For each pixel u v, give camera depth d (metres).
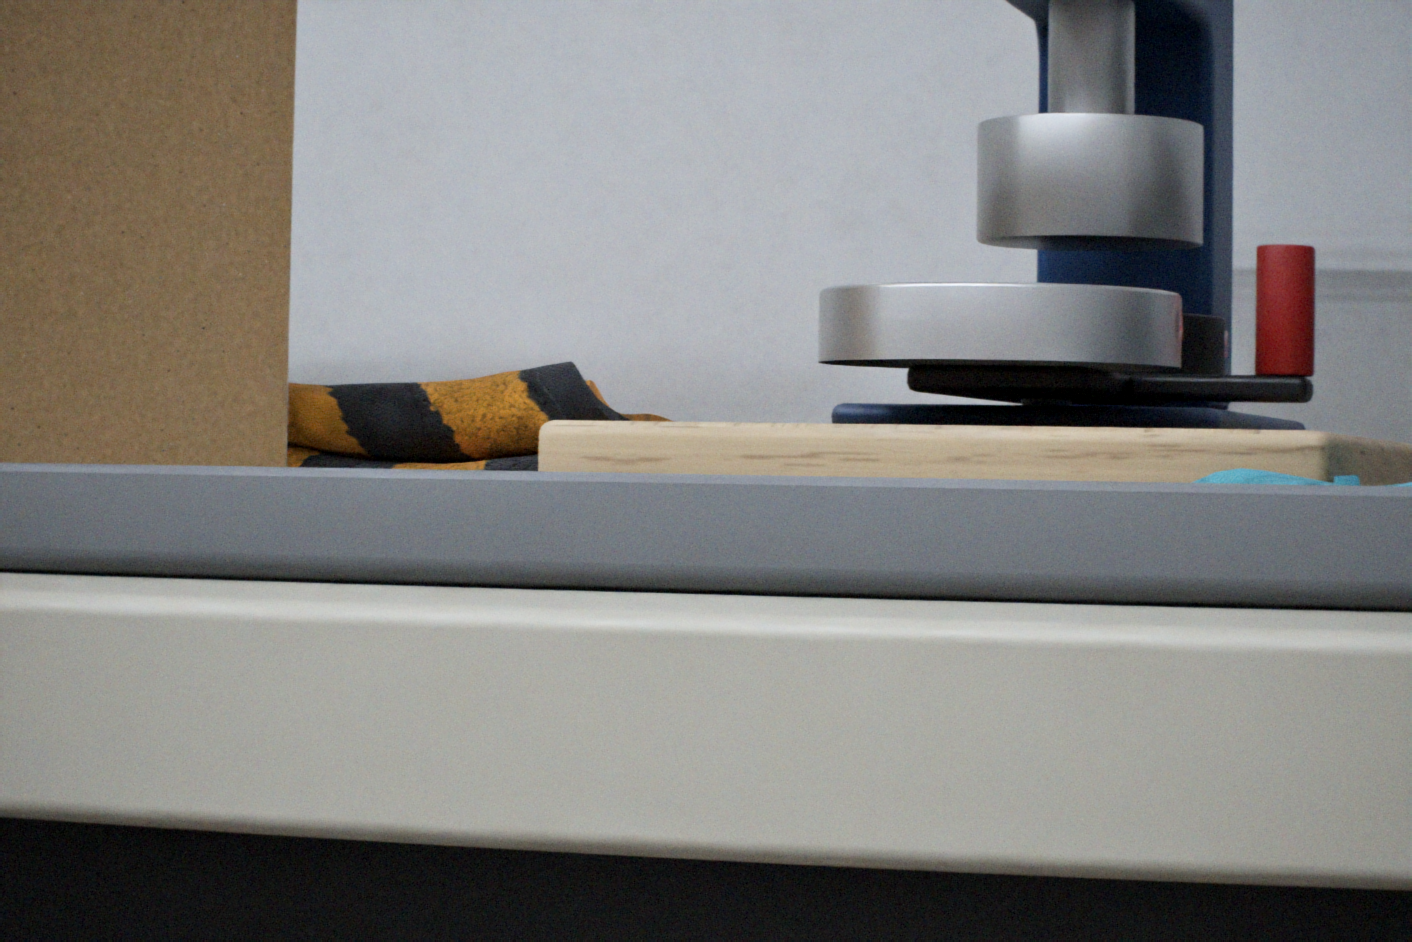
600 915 0.439
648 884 0.437
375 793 0.407
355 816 0.408
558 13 1.087
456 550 0.457
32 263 0.720
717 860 0.434
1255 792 0.376
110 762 0.417
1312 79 1.017
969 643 0.386
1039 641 0.383
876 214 1.057
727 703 0.394
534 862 0.441
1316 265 1.017
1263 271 0.748
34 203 0.720
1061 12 0.813
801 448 0.650
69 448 0.726
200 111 0.740
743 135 1.069
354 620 0.408
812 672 0.391
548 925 0.441
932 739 0.387
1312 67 1.017
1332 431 1.015
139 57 0.732
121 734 0.417
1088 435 0.634
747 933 0.433
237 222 0.745
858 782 0.389
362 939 0.448
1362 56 1.012
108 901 0.460
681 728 0.396
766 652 0.393
